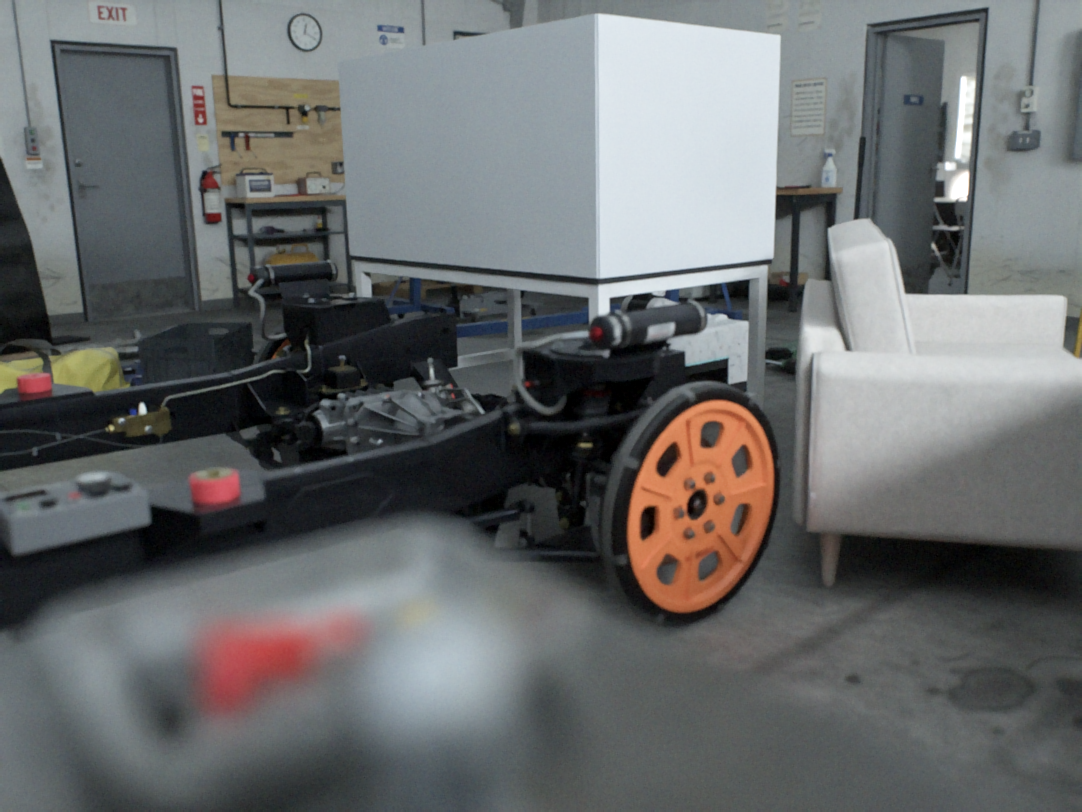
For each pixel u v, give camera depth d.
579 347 2.401
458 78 3.479
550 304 8.169
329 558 0.453
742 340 4.507
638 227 3.194
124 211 7.787
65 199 7.414
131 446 2.899
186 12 7.751
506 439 2.366
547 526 3.054
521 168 3.305
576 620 0.377
